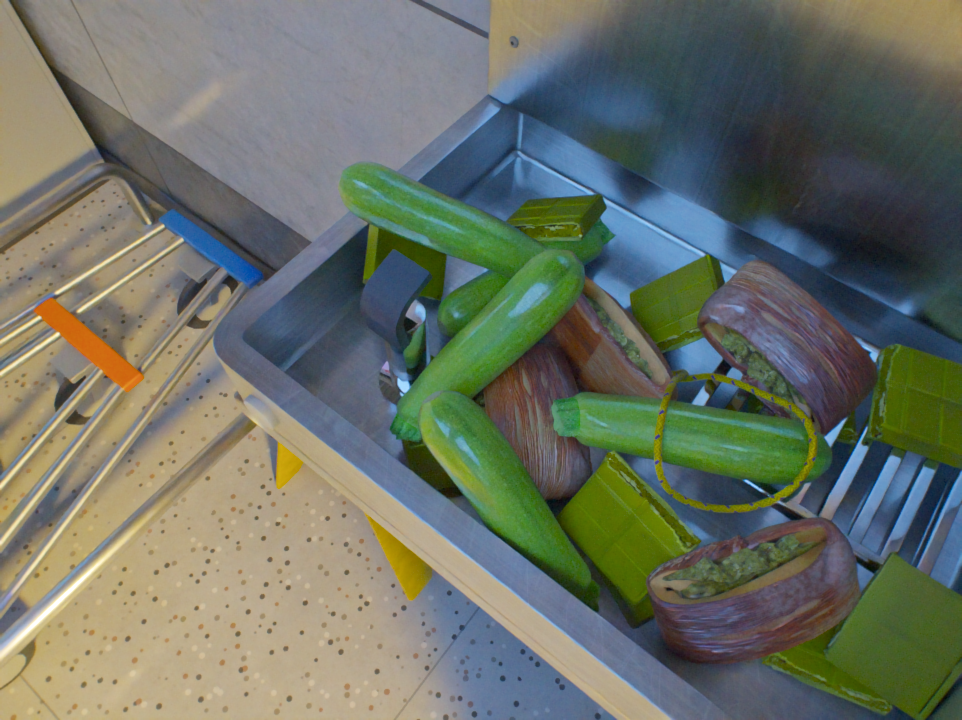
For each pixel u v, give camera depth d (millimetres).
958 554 509
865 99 433
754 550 430
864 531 463
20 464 1196
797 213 522
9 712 1162
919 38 392
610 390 525
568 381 523
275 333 549
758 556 423
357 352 591
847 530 468
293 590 1270
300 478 1381
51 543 1161
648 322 583
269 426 522
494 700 1182
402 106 831
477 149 651
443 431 425
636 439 461
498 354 480
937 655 425
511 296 471
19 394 1469
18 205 1627
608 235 624
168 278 1631
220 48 1013
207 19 979
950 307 496
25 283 1617
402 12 719
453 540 435
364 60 815
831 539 411
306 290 551
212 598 1261
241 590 1269
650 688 394
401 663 1209
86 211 1734
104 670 1197
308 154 1068
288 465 1259
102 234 1696
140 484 1370
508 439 490
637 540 454
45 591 1263
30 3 1371
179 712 1166
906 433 483
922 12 382
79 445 1209
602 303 535
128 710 1166
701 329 518
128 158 1667
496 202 681
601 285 631
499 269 554
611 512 464
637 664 400
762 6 434
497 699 1182
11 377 1489
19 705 1168
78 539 1313
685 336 561
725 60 474
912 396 497
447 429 425
